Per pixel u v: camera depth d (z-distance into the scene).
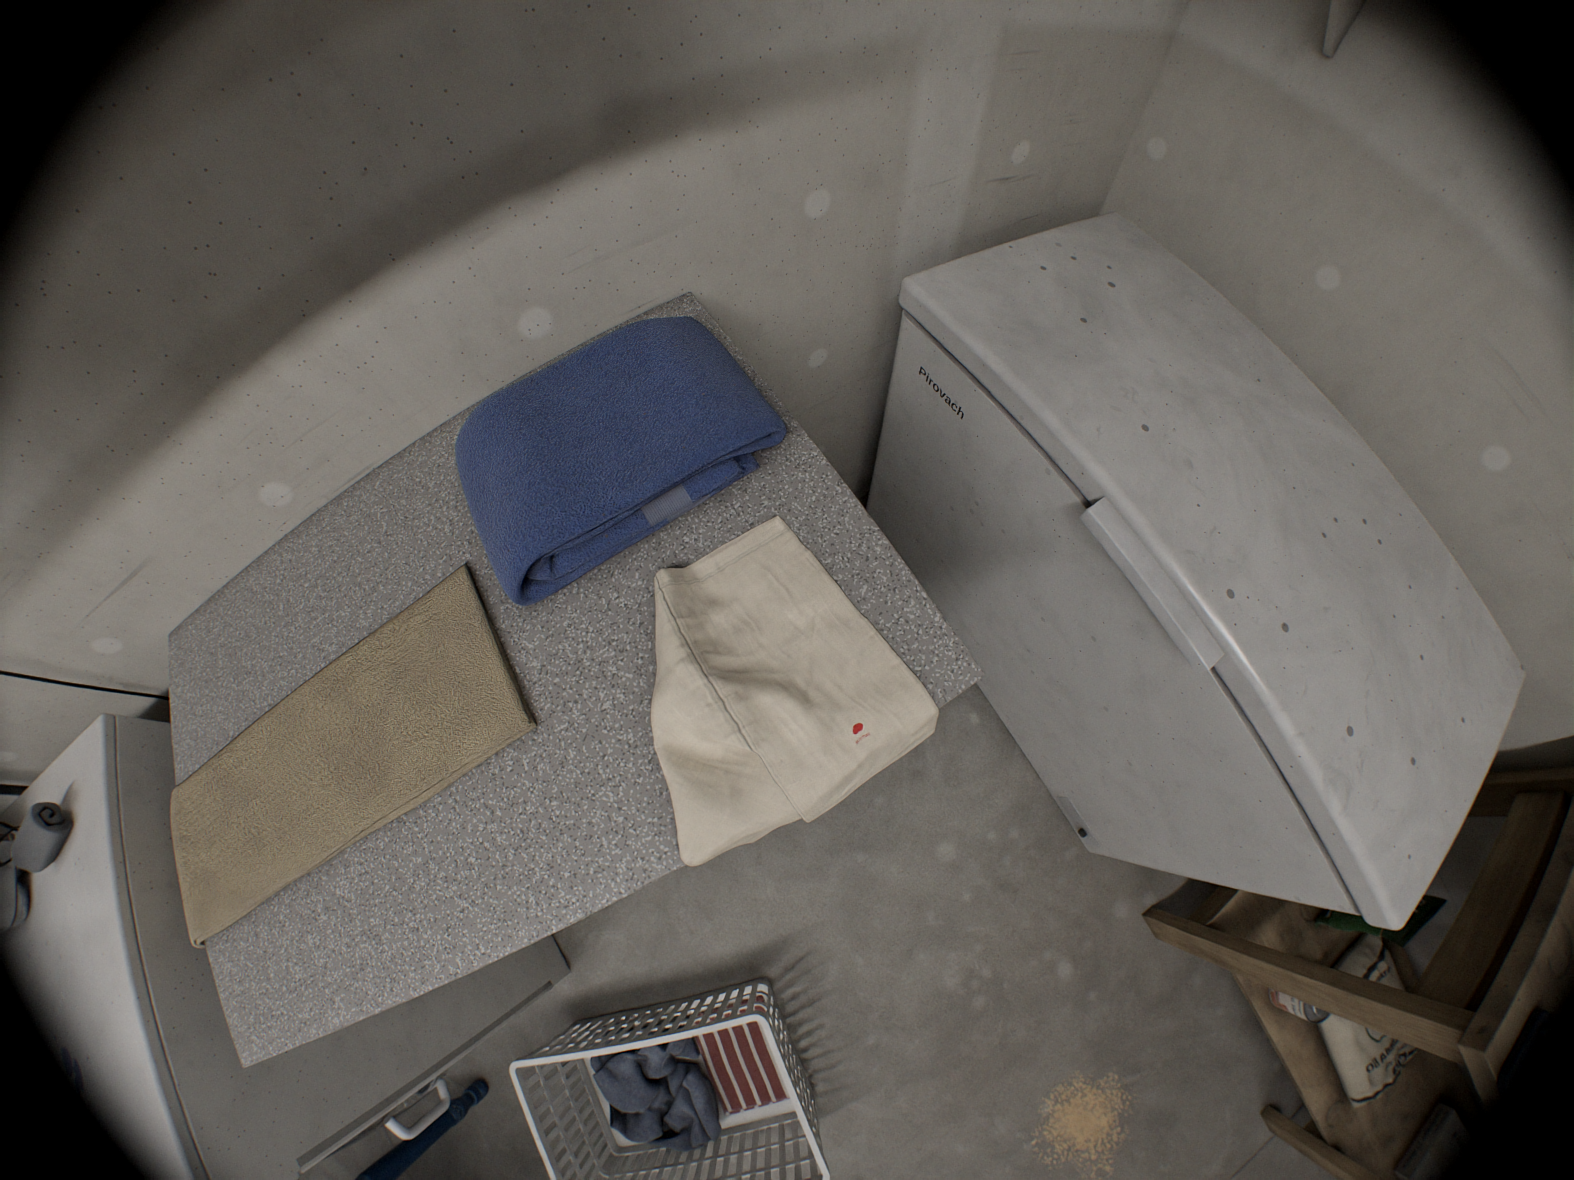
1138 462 0.558
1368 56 0.325
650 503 0.472
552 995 1.066
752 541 0.478
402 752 0.411
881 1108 0.949
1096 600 0.680
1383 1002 0.418
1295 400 0.595
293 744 0.414
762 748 0.393
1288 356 0.694
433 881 0.379
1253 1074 0.870
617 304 0.575
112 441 0.290
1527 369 0.350
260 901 0.358
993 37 0.453
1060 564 0.720
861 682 0.429
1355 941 0.797
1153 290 0.674
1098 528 0.558
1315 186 0.496
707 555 0.477
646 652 0.449
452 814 0.401
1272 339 0.706
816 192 0.574
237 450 0.400
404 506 0.519
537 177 0.393
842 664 0.436
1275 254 0.617
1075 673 0.823
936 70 0.474
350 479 0.533
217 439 0.375
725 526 0.489
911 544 1.204
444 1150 0.882
